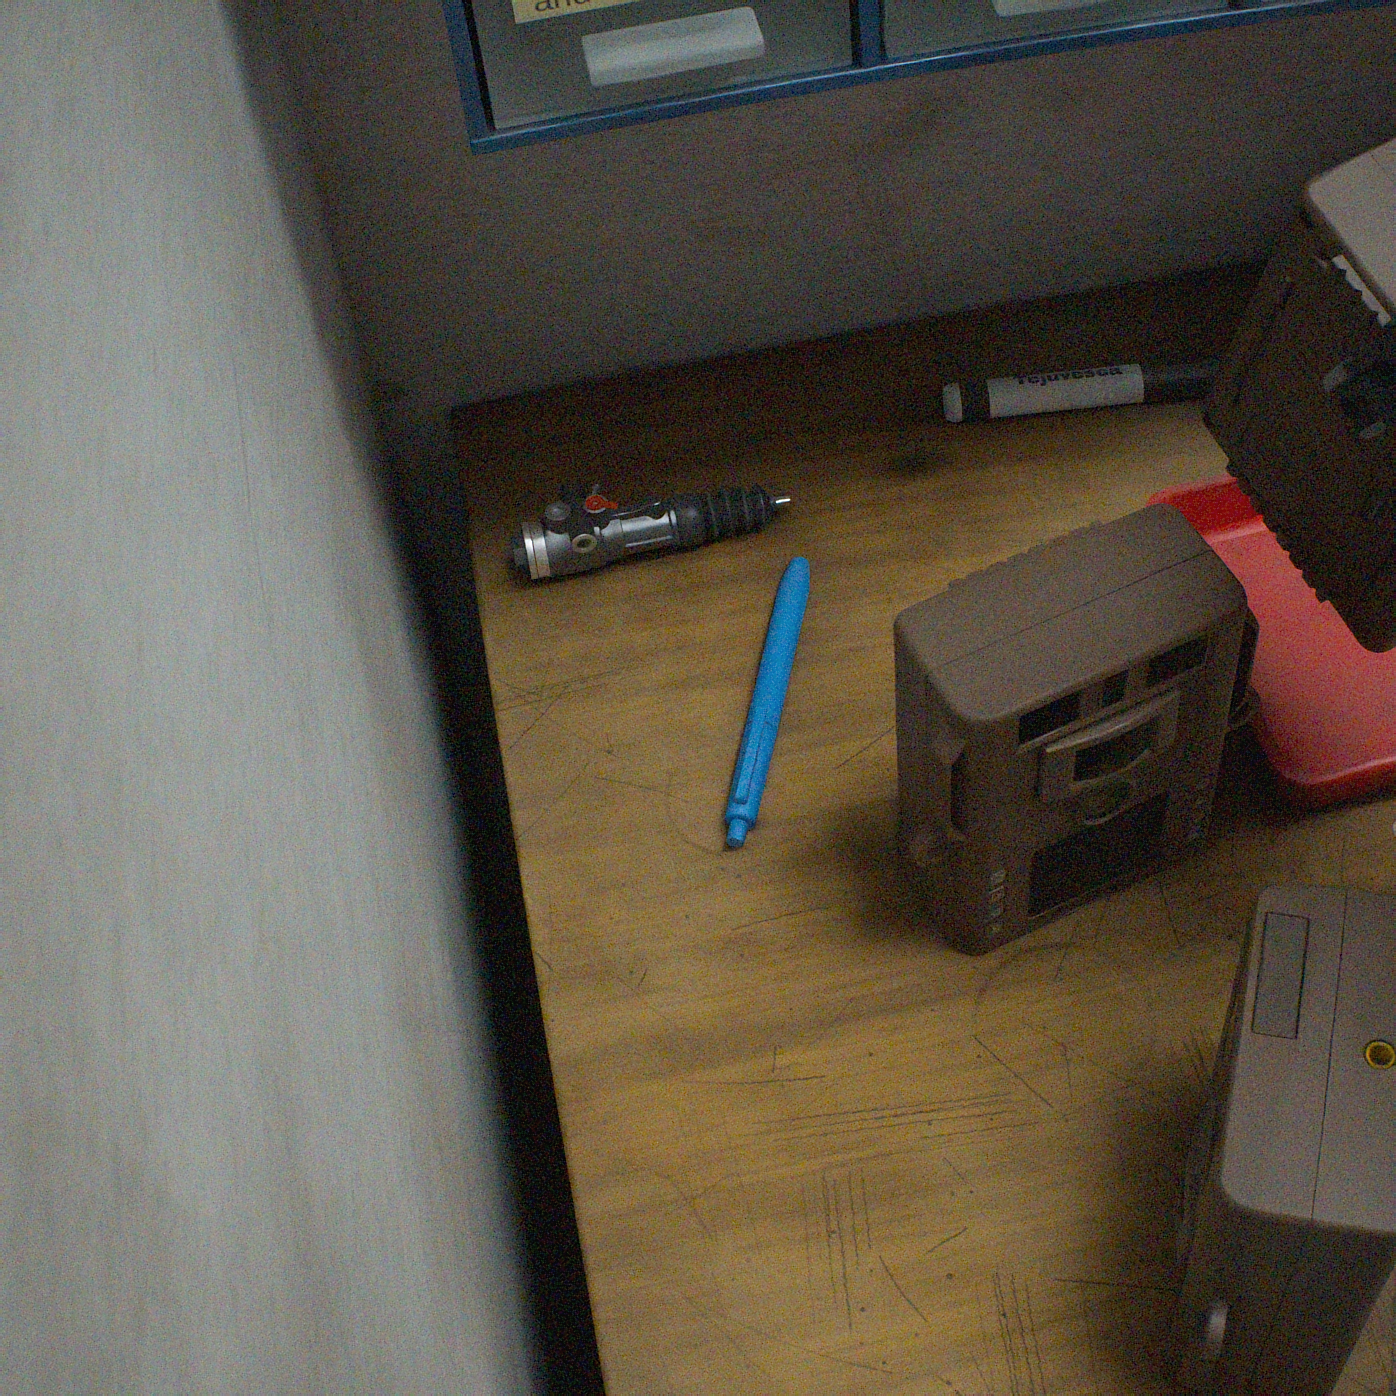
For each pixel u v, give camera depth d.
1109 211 0.917
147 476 0.376
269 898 0.419
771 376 0.927
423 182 0.843
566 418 0.923
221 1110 0.334
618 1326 0.669
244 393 0.520
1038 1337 0.653
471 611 1.047
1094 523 0.682
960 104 0.859
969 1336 0.655
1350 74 0.877
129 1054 0.283
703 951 0.752
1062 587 0.663
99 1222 0.251
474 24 0.674
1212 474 0.868
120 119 0.410
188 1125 0.309
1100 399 0.888
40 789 0.265
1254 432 0.666
